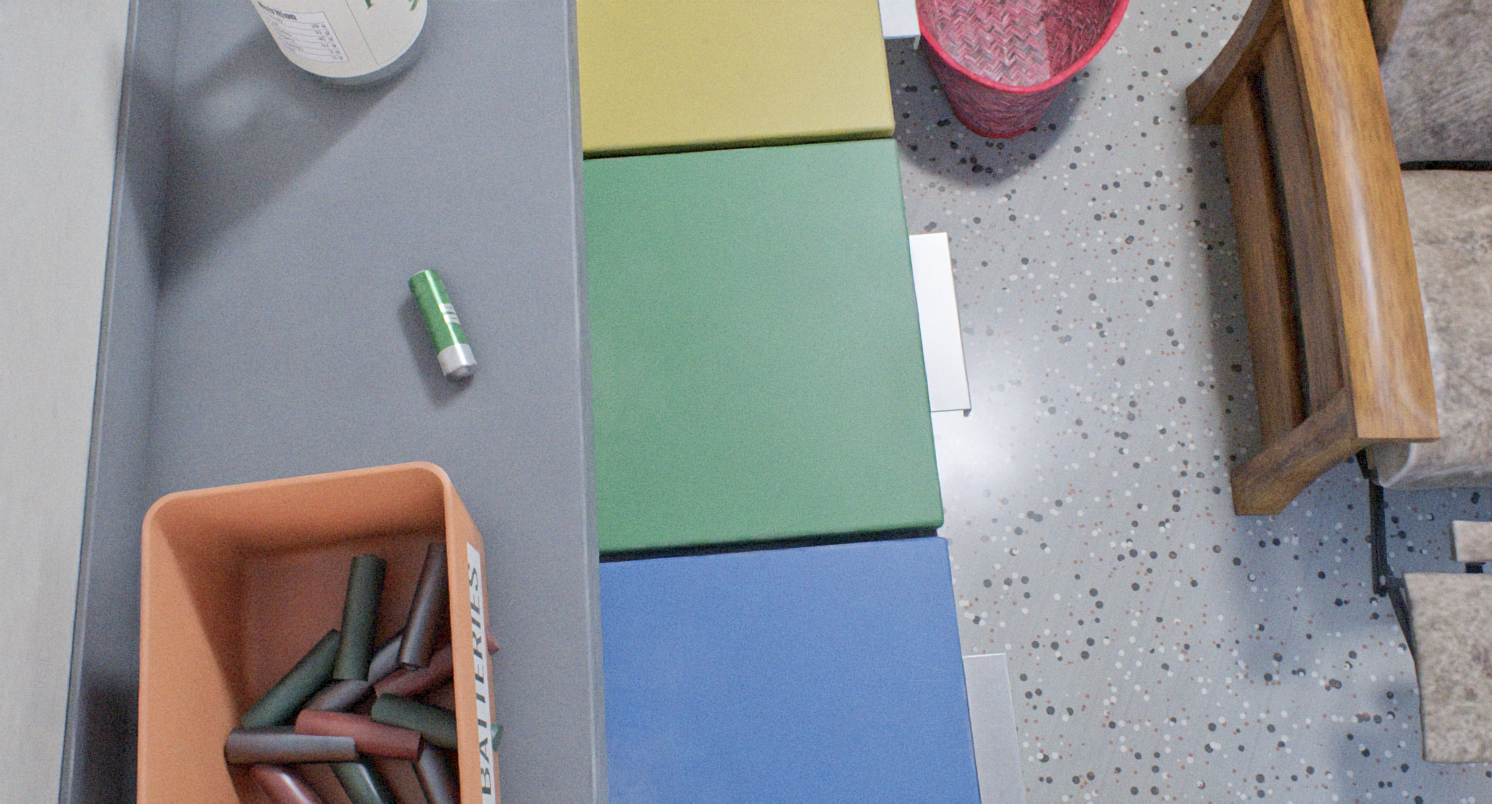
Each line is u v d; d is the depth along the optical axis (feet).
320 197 1.926
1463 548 4.885
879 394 3.468
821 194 3.655
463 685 1.447
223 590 1.668
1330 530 5.984
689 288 3.562
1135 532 5.976
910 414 3.451
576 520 1.773
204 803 1.537
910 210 6.490
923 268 3.592
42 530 1.545
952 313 3.550
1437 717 4.732
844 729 3.192
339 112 1.972
